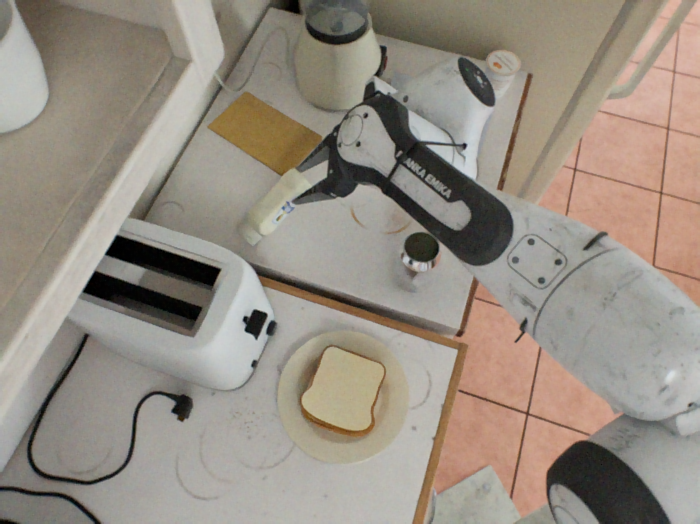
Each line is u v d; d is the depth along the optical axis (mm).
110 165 337
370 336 804
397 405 763
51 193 327
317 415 722
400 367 784
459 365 804
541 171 1410
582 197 2014
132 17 388
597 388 388
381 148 517
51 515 713
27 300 297
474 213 436
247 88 1047
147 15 381
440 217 461
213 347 626
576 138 1265
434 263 769
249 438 757
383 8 1123
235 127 998
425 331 827
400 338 822
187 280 732
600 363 374
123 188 339
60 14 395
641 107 2207
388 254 890
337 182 739
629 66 2306
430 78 598
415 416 771
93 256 330
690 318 356
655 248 1924
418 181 482
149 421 766
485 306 1821
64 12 396
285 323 831
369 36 925
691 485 348
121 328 628
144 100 360
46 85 350
